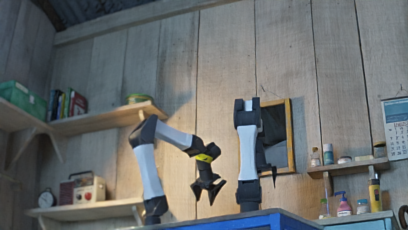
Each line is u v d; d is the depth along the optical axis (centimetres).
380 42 267.8
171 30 296.7
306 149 255.9
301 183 250.6
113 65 297.3
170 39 294.6
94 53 304.1
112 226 261.9
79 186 252.1
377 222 191.0
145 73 289.9
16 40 269.3
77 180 253.6
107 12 317.4
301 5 284.7
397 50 264.5
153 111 265.4
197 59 286.6
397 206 238.3
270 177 254.6
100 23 304.6
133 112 263.9
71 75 302.5
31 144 276.0
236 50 282.7
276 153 255.1
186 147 198.5
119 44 301.9
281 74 272.3
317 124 259.2
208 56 285.1
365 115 256.0
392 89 257.9
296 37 278.2
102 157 277.2
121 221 261.8
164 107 279.6
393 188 241.4
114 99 288.6
